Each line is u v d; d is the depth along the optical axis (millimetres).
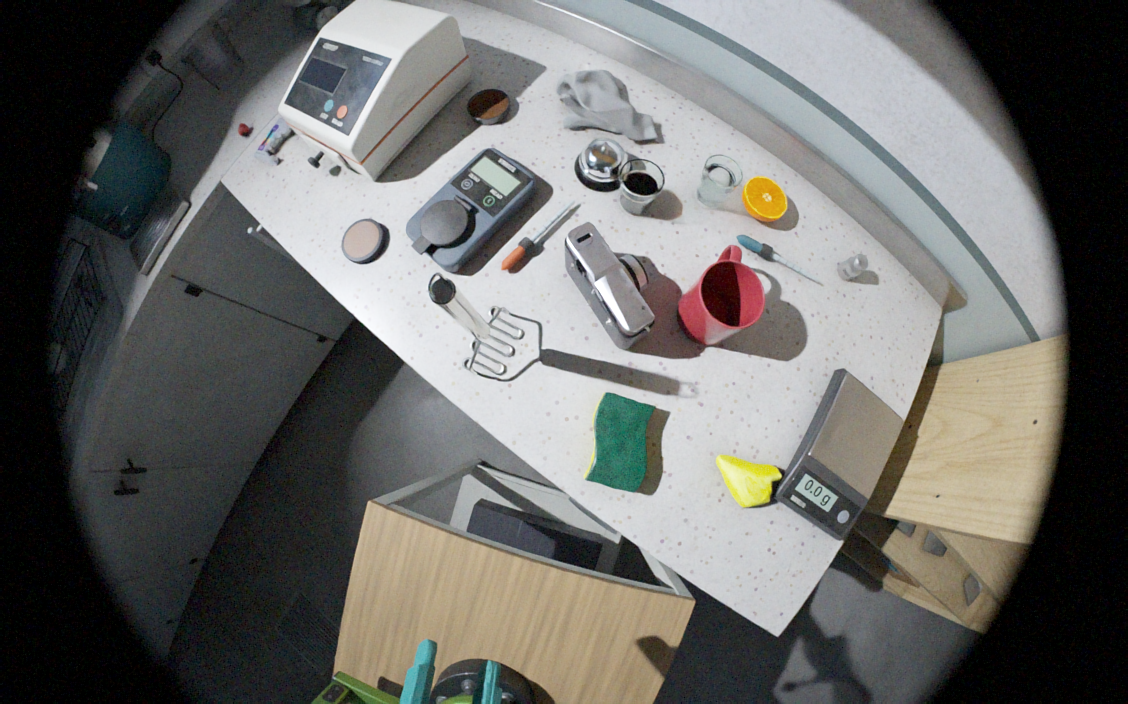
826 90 402
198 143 608
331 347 1330
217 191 592
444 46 480
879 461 436
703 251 528
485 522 1086
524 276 526
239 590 1268
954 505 399
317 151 553
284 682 1189
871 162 438
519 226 539
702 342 492
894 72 303
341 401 1407
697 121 567
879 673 1124
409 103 506
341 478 1357
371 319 522
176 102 649
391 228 545
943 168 346
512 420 495
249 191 572
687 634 1229
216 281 735
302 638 1239
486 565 557
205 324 765
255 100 617
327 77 460
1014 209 283
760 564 453
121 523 685
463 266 522
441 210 501
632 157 556
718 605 1245
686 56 513
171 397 754
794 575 447
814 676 1156
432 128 575
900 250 500
